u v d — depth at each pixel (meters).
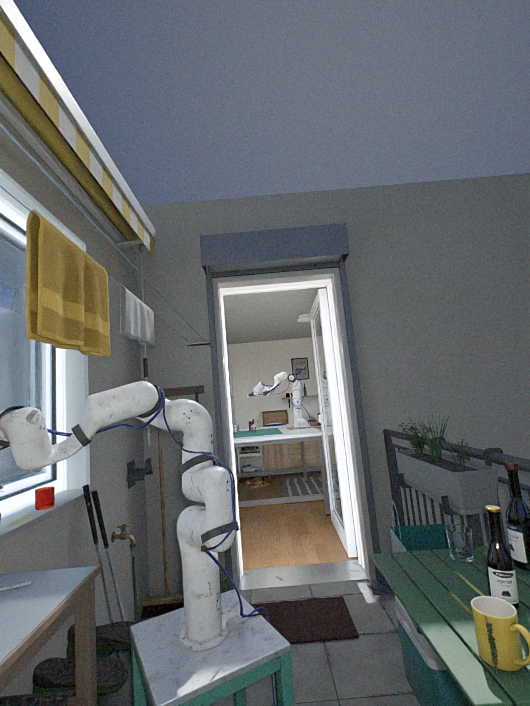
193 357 2.701
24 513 1.389
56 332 0.866
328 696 1.536
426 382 2.660
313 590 2.395
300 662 1.749
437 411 2.631
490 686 0.651
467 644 0.764
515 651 0.684
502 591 0.871
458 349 2.692
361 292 2.759
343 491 2.880
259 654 0.835
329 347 3.042
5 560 1.186
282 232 2.613
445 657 0.729
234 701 1.078
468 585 0.989
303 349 6.641
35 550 1.339
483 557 1.146
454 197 2.860
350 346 2.640
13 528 1.201
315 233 2.610
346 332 2.705
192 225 2.846
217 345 2.699
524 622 0.819
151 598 2.268
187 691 0.744
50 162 1.601
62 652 1.448
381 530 2.521
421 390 2.652
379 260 2.793
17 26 1.093
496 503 1.299
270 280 2.804
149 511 2.551
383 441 2.604
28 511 1.415
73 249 0.983
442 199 2.858
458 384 2.656
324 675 1.654
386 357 2.688
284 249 2.595
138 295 2.771
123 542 2.121
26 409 0.781
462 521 1.654
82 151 1.488
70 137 1.394
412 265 2.785
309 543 3.183
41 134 1.511
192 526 0.909
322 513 3.978
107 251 2.256
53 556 1.444
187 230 2.840
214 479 0.895
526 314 2.724
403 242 2.812
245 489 5.414
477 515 1.551
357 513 2.676
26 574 1.067
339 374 2.880
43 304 0.824
